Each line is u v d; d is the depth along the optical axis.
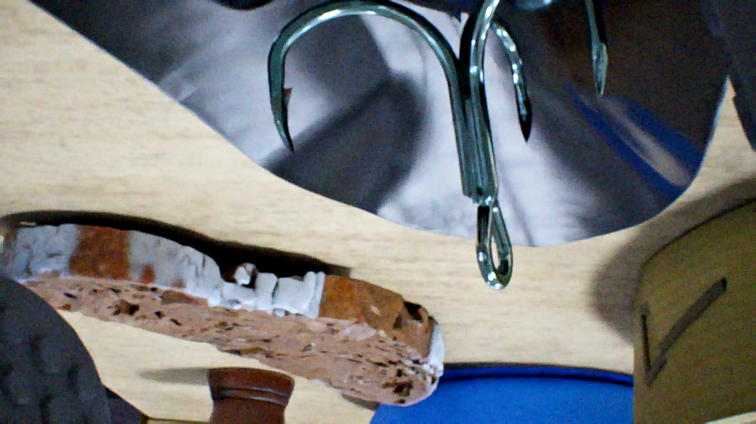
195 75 0.158
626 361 0.402
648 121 0.178
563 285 0.317
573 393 0.410
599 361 0.404
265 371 0.452
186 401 0.538
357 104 0.191
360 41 0.175
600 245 0.282
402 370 0.383
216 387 0.455
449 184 0.240
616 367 0.412
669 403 0.268
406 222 0.251
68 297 0.306
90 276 0.276
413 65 0.189
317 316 0.303
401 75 0.190
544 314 0.347
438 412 0.419
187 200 0.270
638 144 0.197
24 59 0.203
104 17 0.136
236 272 0.294
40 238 0.283
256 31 0.158
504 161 0.231
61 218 0.289
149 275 0.278
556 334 0.370
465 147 0.151
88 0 0.132
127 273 0.277
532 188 0.243
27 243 0.284
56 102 0.221
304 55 0.170
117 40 0.142
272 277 0.297
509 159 0.230
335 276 0.309
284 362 0.376
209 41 0.153
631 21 0.148
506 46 0.173
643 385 0.291
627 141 0.201
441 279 0.318
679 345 0.263
